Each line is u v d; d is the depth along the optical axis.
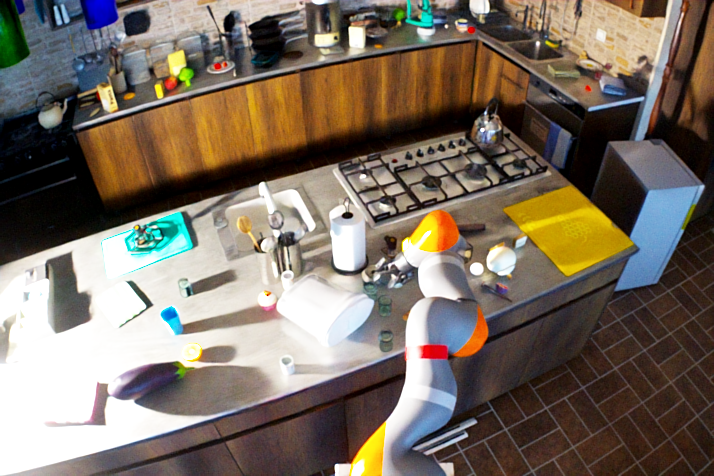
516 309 1.887
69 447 1.435
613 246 2.015
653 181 2.461
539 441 2.331
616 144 2.726
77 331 1.793
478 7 4.016
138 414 1.539
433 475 1.092
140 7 3.261
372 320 1.807
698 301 2.891
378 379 1.808
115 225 3.669
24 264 2.075
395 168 2.394
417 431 1.147
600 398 2.471
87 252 2.117
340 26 3.668
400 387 1.920
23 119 3.239
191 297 1.911
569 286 1.961
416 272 1.966
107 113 3.139
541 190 2.313
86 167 3.323
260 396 1.594
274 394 1.599
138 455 1.566
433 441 2.378
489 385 2.285
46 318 1.733
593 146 3.268
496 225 2.144
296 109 3.718
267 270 1.886
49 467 1.397
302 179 2.427
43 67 3.210
